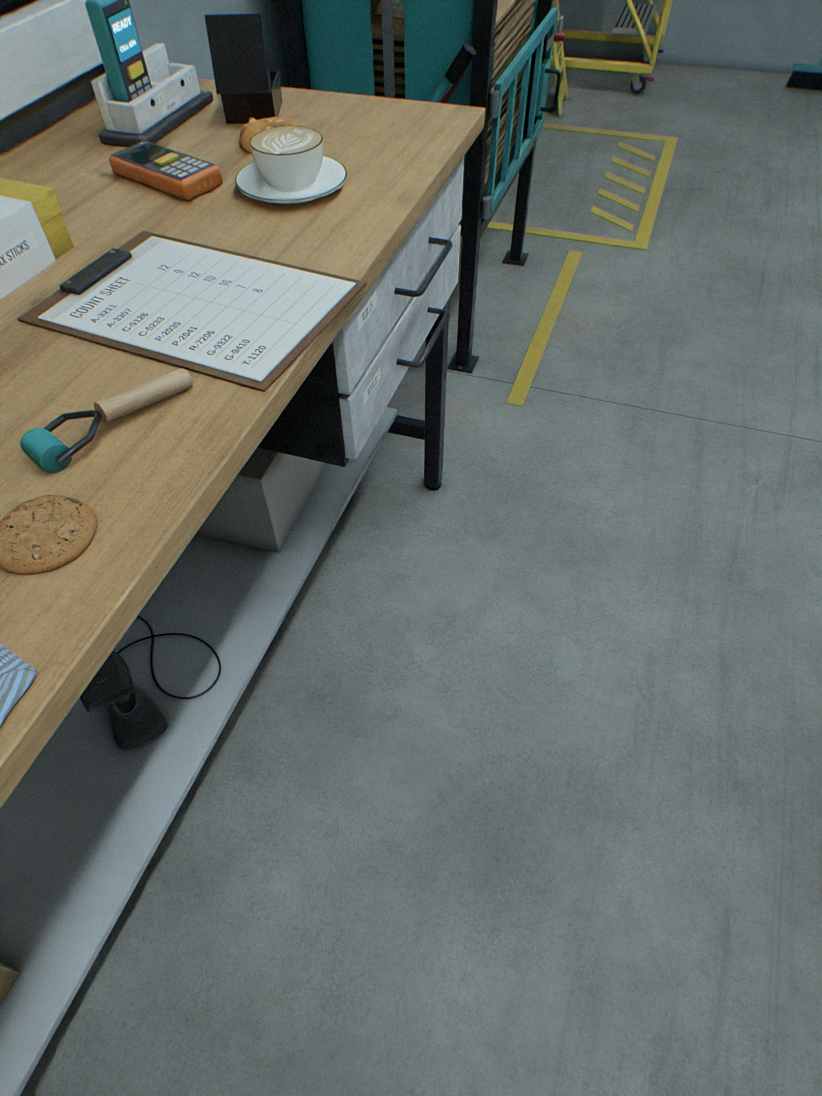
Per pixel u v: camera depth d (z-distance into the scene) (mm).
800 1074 1077
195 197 988
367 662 1544
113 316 799
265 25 1698
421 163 1048
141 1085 1085
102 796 1139
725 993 1144
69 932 1015
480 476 1896
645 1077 1078
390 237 913
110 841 1094
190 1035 1124
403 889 1253
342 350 900
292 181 955
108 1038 1124
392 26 1575
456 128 1127
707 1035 1110
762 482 1860
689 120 3371
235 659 1293
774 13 3575
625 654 1543
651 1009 1133
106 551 588
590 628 1587
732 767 1379
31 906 1038
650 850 1285
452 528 1782
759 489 1845
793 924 1205
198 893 1256
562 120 3401
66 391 724
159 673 1278
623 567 1693
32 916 1030
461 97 1635
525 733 1433
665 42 3809
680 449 1946
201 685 1261
